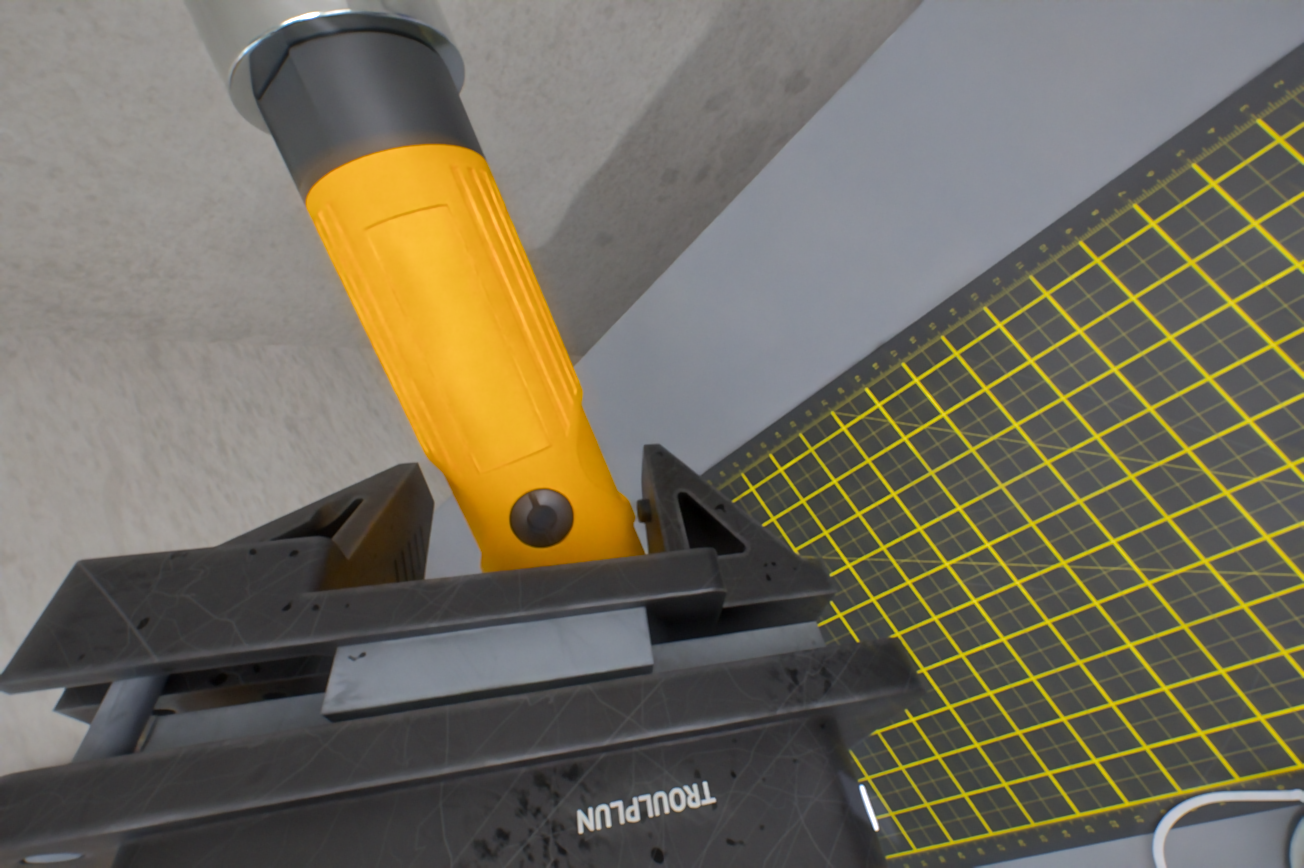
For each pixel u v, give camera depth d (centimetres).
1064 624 28.8
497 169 59.9
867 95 30.9
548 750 5.9
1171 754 27.2
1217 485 25.3
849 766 6.5
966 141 28.8
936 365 30.4
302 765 5.6
